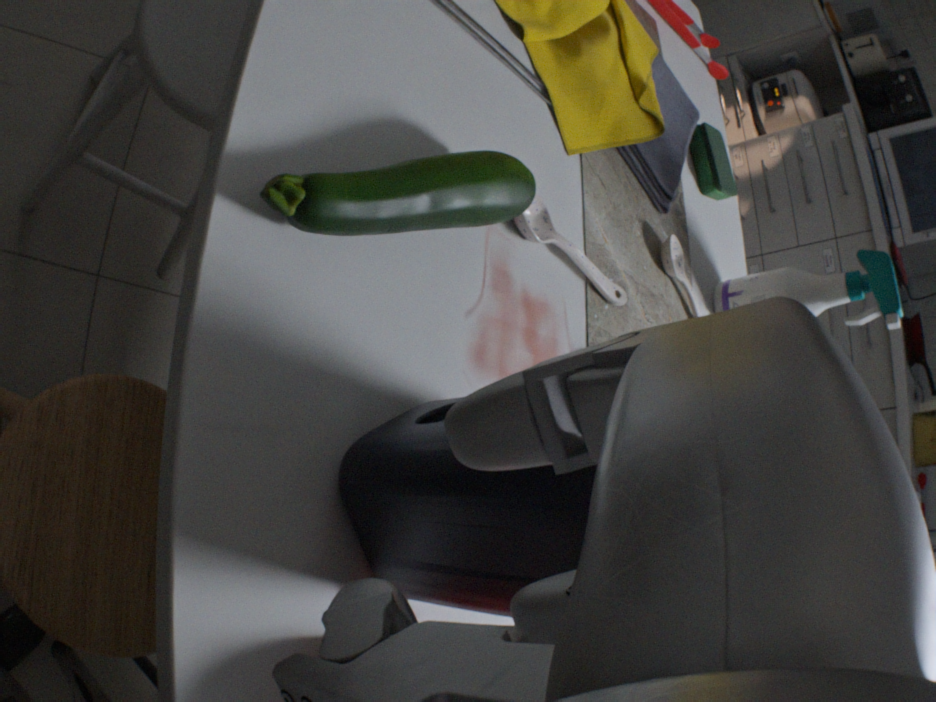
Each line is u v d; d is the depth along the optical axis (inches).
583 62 22.78
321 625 12.91
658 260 25.83
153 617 20.40
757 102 87.50
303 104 14.53
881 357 64.27
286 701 3.57
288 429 13.20
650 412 2.80
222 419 12.17
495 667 2.97
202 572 11.29
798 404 2.25
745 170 81.95
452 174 15.18
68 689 30.32
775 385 2.42
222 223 12.72
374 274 15.41
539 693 2.59
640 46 26.25
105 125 27.43
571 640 2.06
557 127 22.12
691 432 2.47
